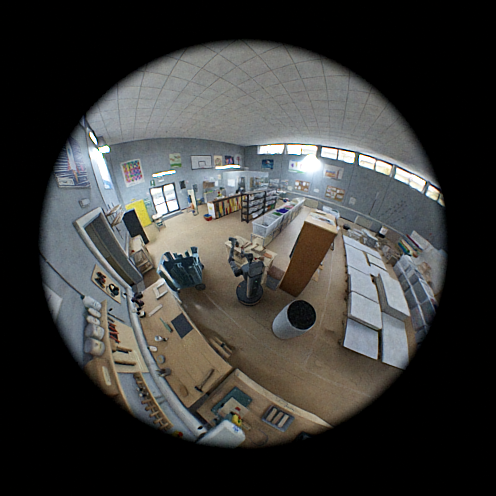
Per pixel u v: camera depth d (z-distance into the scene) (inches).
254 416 12.97
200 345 35.64
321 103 58.02
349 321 55.78
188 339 37.03
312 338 57.74
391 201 138.95
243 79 43.34
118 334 19.95
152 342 31.66
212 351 34.07
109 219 65.03
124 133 76.89
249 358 51.58
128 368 12.49
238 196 254.13
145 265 106.32
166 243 158.17
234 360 50.39
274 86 50.41
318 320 68.44
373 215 194.49
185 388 18.99
